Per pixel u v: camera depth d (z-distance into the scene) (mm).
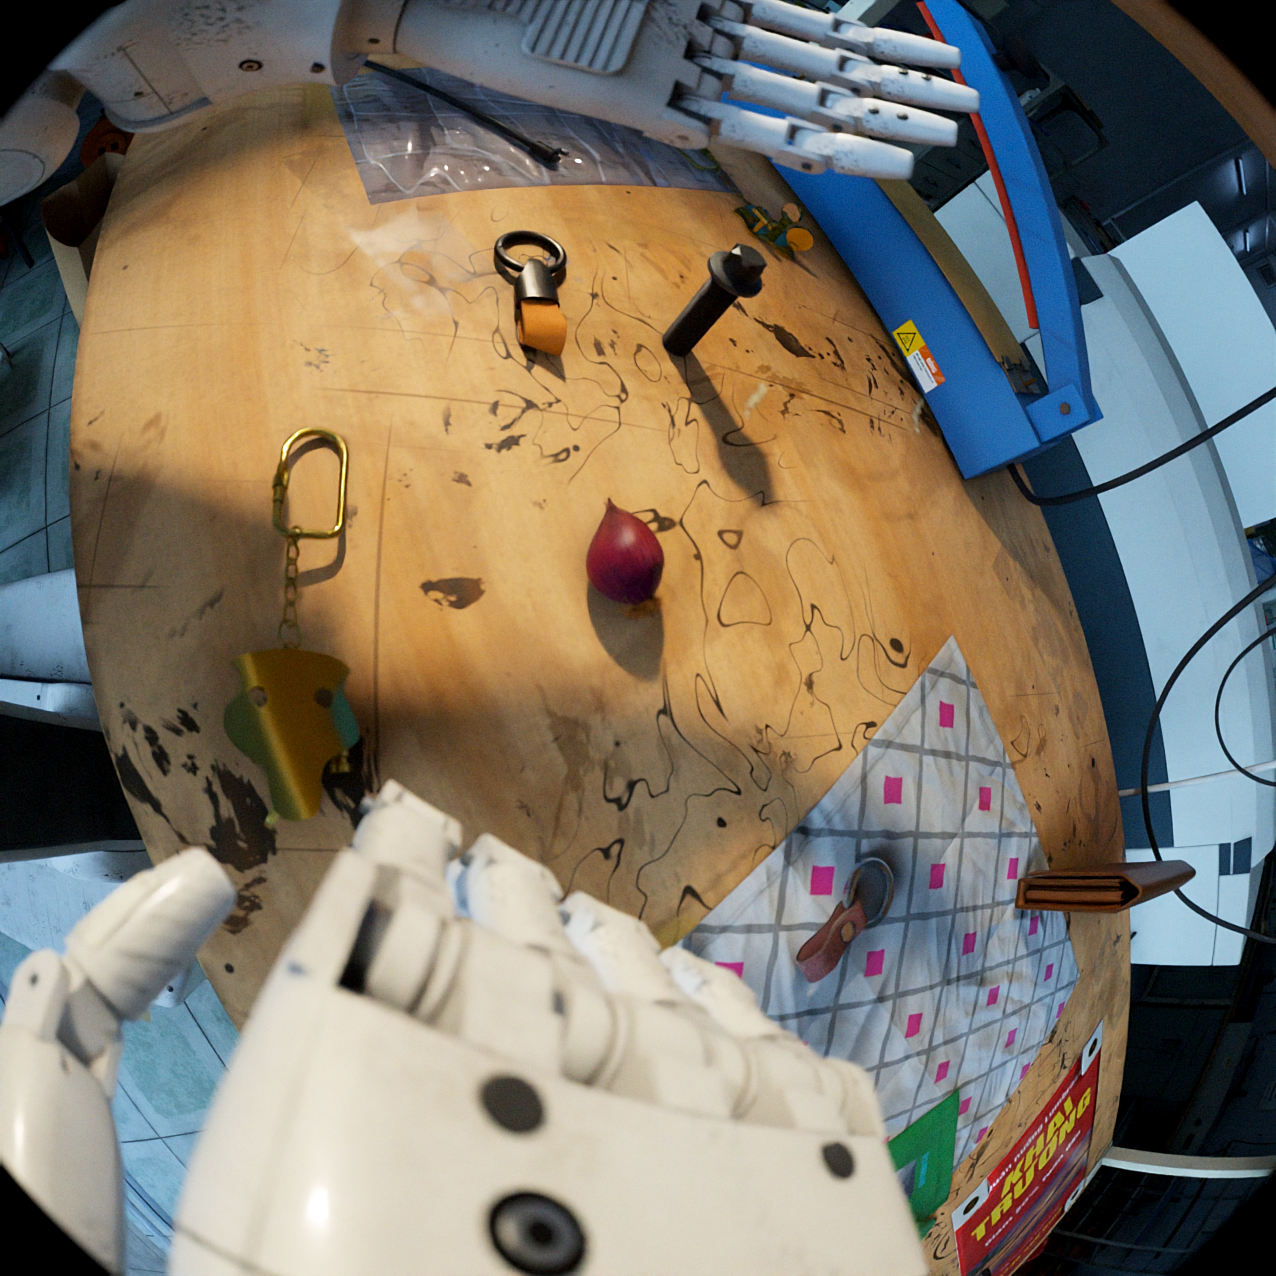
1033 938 313
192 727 157
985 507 367
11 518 650
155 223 164
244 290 185
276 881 159
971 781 302
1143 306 396
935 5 182
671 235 293
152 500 160
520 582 217
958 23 182
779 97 121
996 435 322
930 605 314
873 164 122
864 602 290
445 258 229
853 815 260
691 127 123
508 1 81
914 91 110
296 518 185
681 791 227
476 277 234
